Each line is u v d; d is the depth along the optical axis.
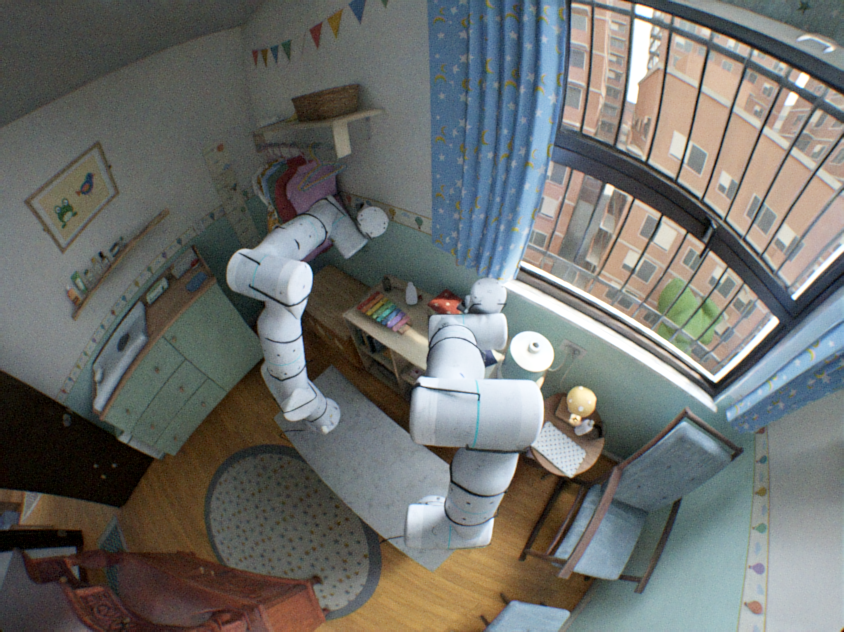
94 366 0.646
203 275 1.148
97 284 0.600
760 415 0.236
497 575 0.896
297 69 0.759
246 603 0.327
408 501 0.808
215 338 1.294
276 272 0.451
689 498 0.541
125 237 0.778
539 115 0.396
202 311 1.153
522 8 0.210
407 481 0.859
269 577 0.708
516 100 0.402
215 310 1.232
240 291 0.470
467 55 0.370
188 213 1.164
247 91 1.008
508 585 0.834
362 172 1.053
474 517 0.366
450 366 0.408
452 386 0.340
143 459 1.003
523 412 0.307
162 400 1.004
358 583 0.876
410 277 1.378
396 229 1.186
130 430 0.746
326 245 1.240
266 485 1.241
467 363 0.423
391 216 1.145
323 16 0.478
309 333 2.006
